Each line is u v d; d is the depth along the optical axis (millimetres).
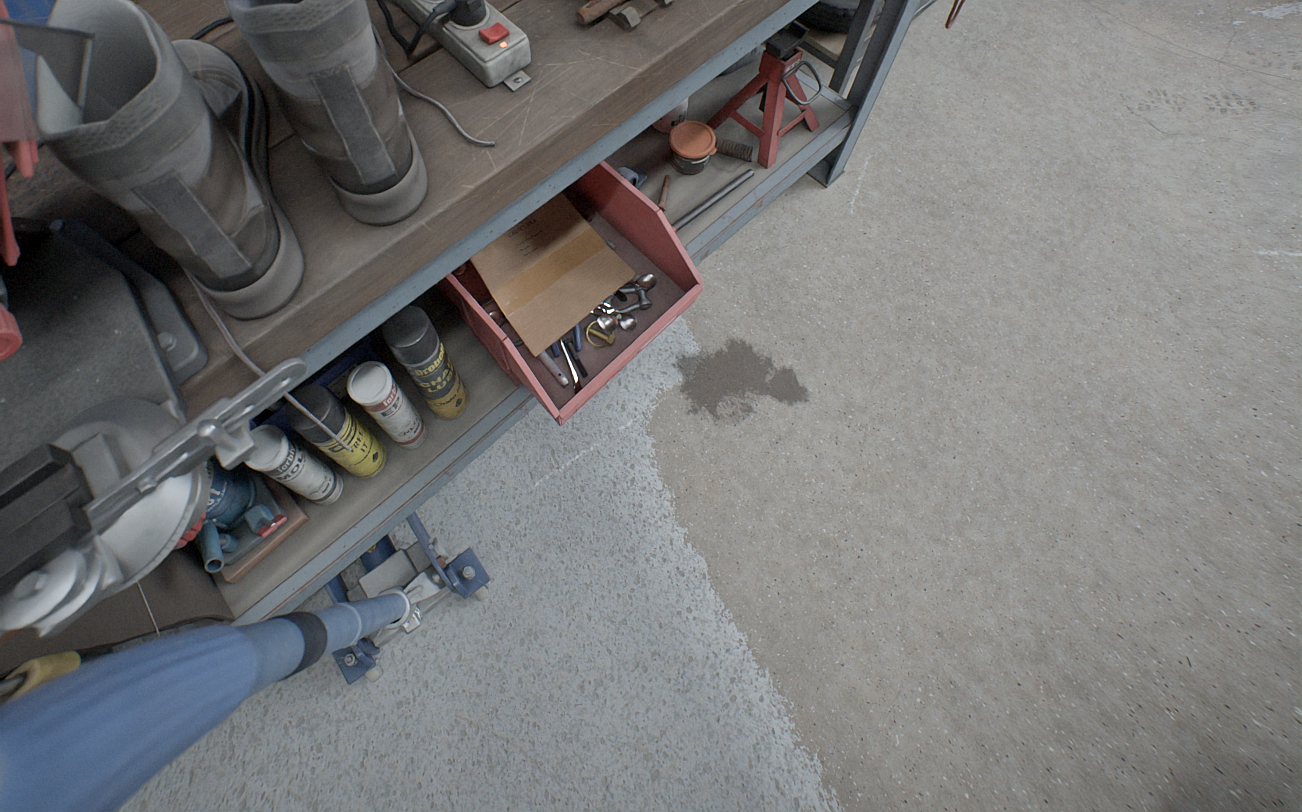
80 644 771
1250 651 1139
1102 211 1583
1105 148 1685
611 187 1164
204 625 995
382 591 1028
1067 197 1609
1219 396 1336
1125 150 1679
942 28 1940
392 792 1046
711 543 1237
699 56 785
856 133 1529
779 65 1304
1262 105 1739
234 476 1005
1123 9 1967
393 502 1093
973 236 1563
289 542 1063
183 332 547
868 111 1480
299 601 1043
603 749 1065
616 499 1287
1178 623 1145
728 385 1397
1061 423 1316
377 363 963
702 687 1109
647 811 1020
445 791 1043
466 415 1165
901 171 1672
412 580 1082
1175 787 1060
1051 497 1241
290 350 609
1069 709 1082
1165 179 1625
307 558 1049
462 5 684
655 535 1249
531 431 1363
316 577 1033
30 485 388
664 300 1177
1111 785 1051
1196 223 1553
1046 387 1358
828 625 1150
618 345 1135
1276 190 1597
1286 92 1759
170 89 409
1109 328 1420
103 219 640
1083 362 1382
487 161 659
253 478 1070
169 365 525
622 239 1248
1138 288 1468
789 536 1237
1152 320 1425
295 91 484
